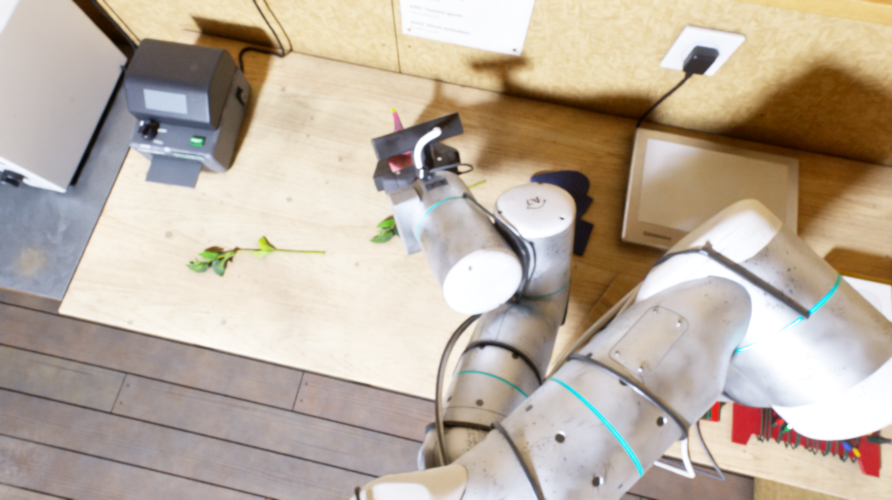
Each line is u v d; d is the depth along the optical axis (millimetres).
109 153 1014
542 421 384
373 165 900
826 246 859
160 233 863
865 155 890
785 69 737
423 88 944
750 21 670
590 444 366
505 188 888
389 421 1629
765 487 1521
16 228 969
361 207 877
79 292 834
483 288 547
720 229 416
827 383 391
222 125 844
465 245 537
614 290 827
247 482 1578
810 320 392
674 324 400
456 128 645
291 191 885
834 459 766
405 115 928
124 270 844
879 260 853
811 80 747
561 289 629
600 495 363
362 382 874
